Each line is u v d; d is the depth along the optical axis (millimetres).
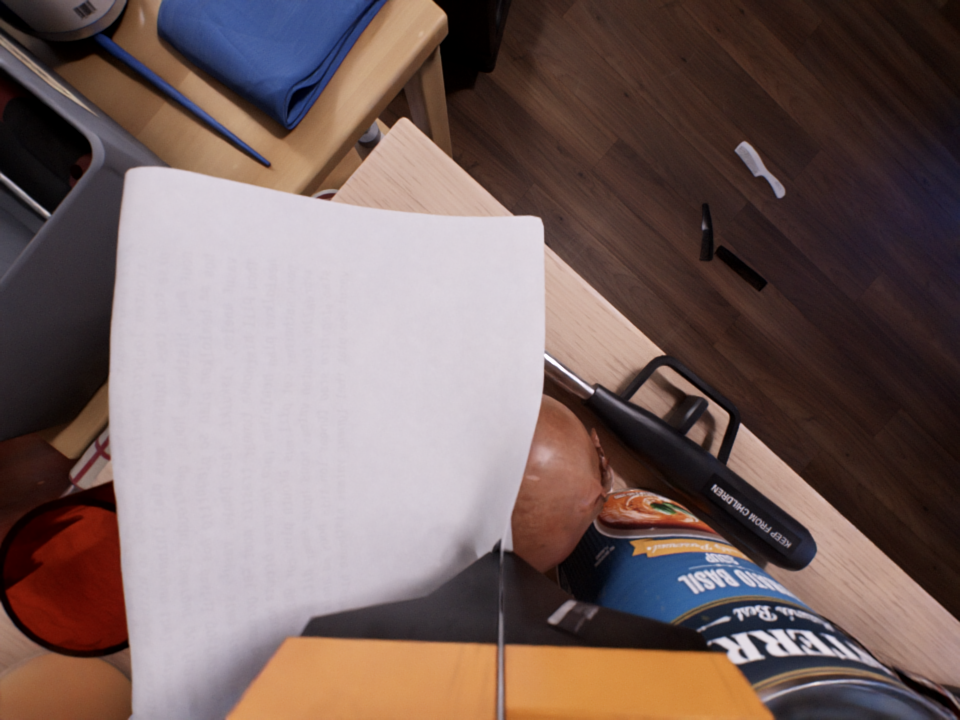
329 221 125
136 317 102
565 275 192
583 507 130
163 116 255
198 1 238
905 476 1147
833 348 1112
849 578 209
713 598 118
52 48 250
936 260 1106
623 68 1037
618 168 1055
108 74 252
